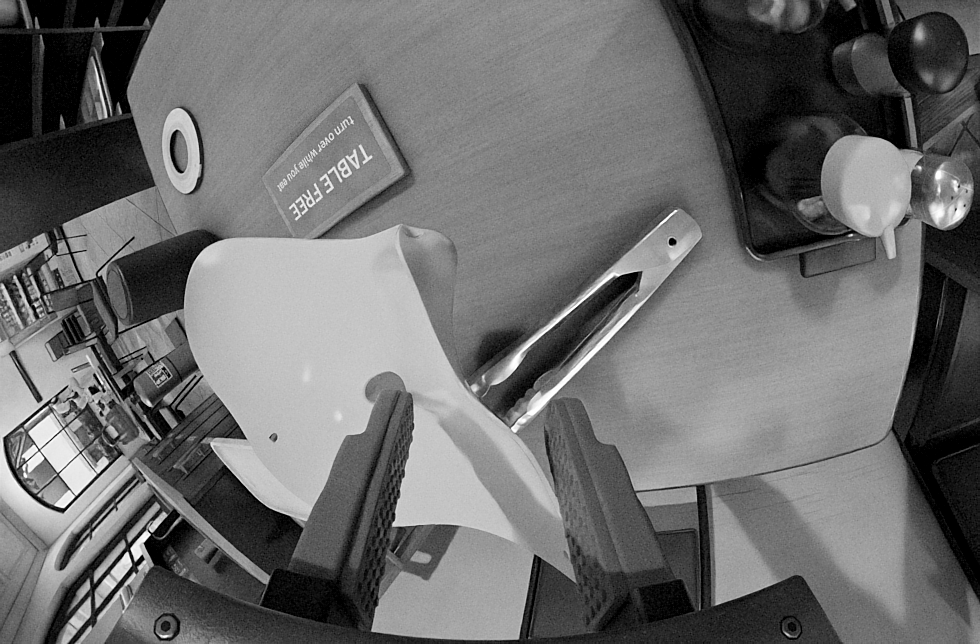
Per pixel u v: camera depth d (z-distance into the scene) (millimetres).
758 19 112
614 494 76
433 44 181
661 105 163
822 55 106
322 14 183
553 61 169
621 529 66
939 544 269
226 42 208
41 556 1738
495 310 268
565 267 233
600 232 214
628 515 69
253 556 818
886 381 178
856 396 195
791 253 161
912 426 446
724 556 595
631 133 177
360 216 263
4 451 1841
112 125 469
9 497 1711
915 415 435
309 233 274
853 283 163
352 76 205
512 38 168
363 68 200
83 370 3310
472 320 279
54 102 411
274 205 285
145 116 282
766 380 221
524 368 287
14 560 1254
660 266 193
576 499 80
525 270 244
